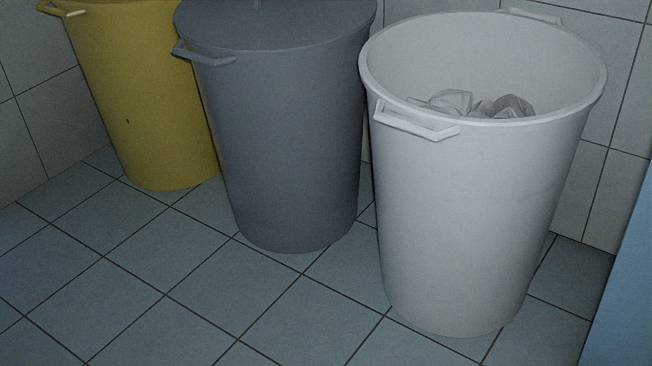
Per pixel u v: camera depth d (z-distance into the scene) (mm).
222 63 969
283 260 1304
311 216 1245
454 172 860
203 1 1126
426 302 1080
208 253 1331
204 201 1472
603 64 890
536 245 1008
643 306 733
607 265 1247
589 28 1050
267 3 1089
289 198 1201
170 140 1405
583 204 1248
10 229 1425
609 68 1066
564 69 998
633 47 1023
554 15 1074
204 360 1114
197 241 1363
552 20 1033
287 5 1078
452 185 877
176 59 1288
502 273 1005
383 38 1011
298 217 1239
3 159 1444
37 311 1223
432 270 1016
